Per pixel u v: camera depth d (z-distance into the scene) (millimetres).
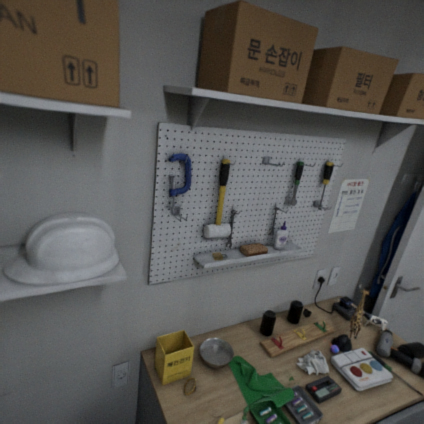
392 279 1784
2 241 914
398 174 1744
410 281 1880
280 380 1282
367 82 1089
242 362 1339
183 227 1165
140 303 1237
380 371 1360
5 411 1140
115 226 1059
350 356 1411
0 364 1061
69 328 1128
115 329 1227
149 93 946
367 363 1389
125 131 955
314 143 1320
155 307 1282
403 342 1622
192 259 1247
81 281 798
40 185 902
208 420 1088
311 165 1363
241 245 1349
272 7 1030
